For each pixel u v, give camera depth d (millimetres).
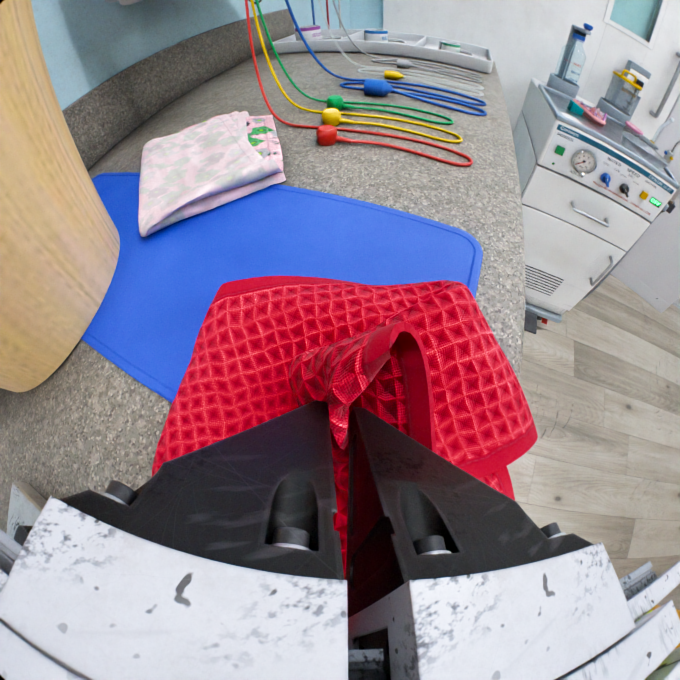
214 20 328
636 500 773
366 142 231
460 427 102
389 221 187
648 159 399
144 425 135
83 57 178
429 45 470
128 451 129
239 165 208
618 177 471
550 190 614
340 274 169
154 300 168
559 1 370
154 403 140
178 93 356
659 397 955
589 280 792
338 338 129
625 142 409
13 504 93
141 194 201
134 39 228
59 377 148
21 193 81
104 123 265
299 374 101
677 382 972
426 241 178
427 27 672
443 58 379
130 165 261
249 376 131
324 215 191
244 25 381
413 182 208
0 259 81
